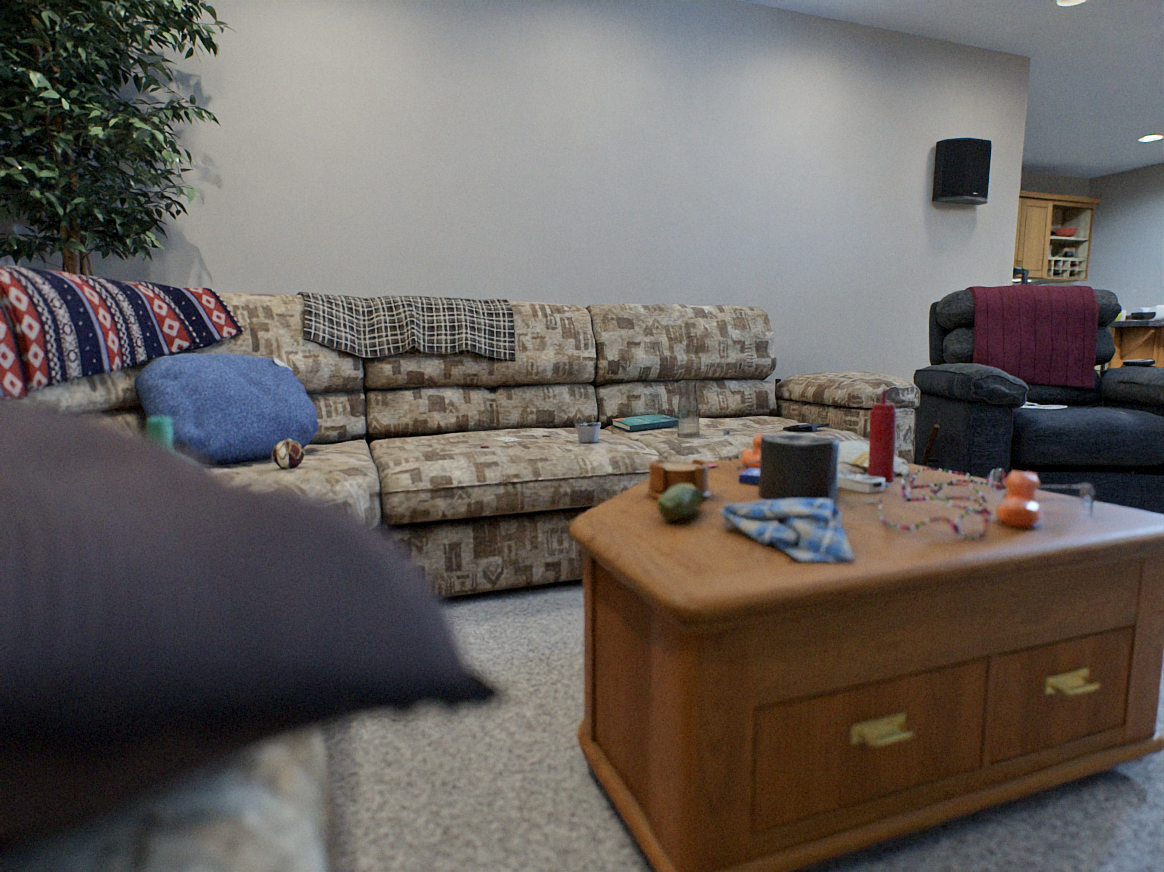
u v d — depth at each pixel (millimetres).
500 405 2692
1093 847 1080
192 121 2652
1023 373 3251
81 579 198
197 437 1821
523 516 2148
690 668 892
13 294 1491
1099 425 2733
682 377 2985
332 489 1786
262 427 1969
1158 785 1230
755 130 3518
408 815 1154
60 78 2225
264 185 2765
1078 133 5625
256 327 2237
